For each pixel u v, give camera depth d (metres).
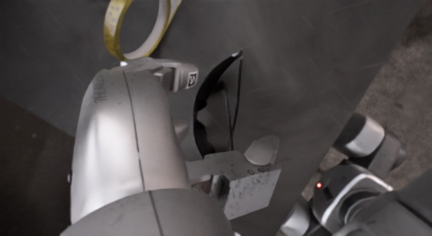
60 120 0.306
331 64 0.250
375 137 0.430
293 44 0.253
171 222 0.051
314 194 0.456
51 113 0.307
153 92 0.100
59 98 0.303
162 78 0.143
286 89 0.259
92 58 0.290
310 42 0.250
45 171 0.869
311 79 0.254
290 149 0.266
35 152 0.771
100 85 0.093
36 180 0.847
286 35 0.253
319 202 0.426
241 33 0.260
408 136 1.064
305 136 0.262
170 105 0.281
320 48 0.249
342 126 0.255
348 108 0.252
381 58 0.242
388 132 0.437
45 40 0.297
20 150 0.708
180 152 0.086
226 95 0.246
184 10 0.267
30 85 0.307
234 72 0.266
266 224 0.279
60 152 0.896
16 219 0.853
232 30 0.261
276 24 0.253
